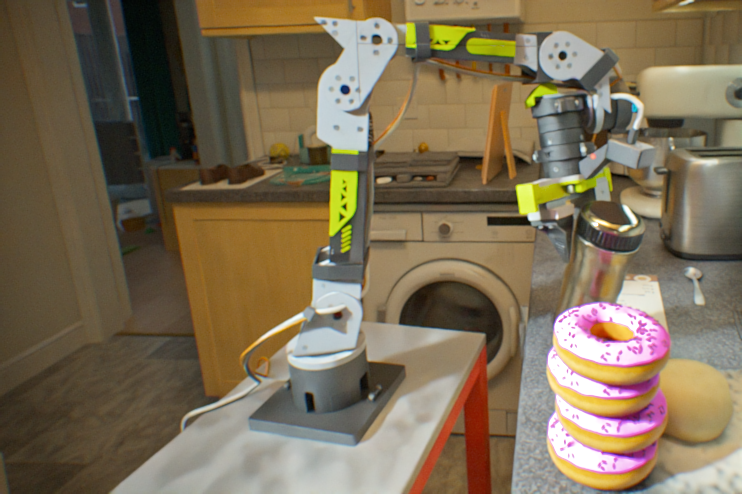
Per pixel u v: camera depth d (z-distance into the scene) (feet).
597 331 1.628
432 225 5.441
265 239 5.596
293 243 5.577
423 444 1.941
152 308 9.494
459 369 2.407
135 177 15.354
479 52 1.922
